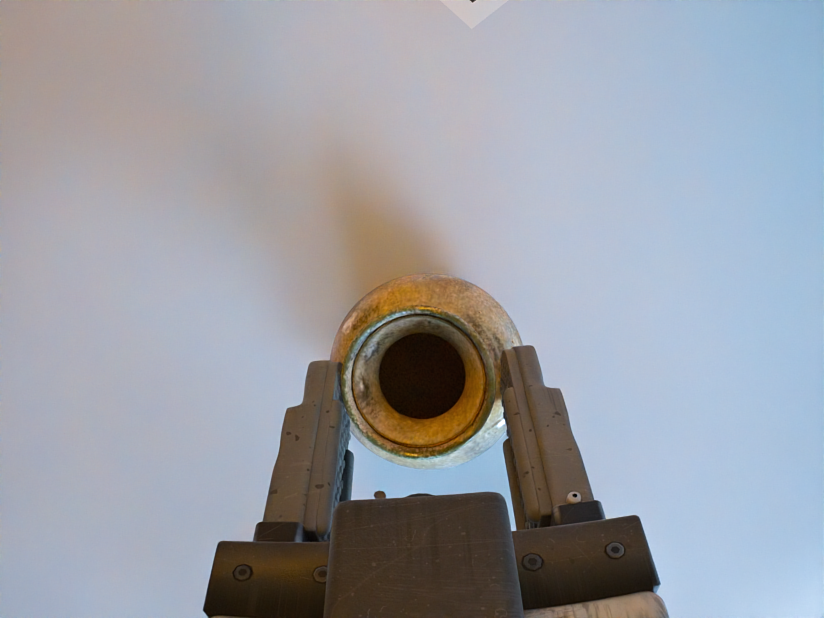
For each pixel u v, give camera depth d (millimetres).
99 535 280
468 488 257
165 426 271
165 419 271
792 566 242
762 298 239
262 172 259
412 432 189
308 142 257
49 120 271
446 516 96
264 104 258
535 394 166
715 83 236
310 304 260
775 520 242
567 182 246
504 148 248
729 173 238
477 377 185
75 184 271
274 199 259
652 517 249
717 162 238
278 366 263
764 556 244
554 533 115
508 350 188
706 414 244
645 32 238
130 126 266
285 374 263
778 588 243
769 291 238
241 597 105
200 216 264
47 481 283
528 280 250
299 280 260
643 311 245
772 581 244
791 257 236
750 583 245
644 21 238
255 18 256
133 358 271
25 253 277
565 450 147
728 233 239
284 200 259
